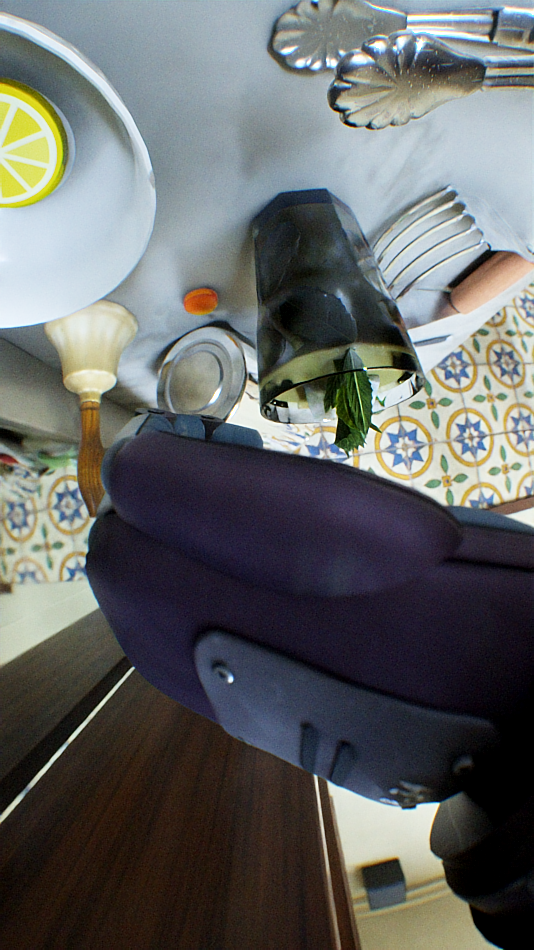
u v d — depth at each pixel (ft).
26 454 0.719
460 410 2.440
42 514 0.760
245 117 0.276
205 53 0.170
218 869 0.261
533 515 2.424
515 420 2.463
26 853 0.208
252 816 0.371
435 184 0.421
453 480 2.403
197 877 0.243
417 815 2.207
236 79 0.214
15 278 0.349
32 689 0.536
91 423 0.674
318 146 0.343
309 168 0.387
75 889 0.178
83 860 0.233
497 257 0.596
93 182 0.287
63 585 0.792
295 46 0.173
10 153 0.172
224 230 0.509
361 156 0.365
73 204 0.312
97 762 0.486
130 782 0.440
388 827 2.186
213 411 0.841
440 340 1.161
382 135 0.321
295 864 0.269
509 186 0.396
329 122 0.298
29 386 0.703
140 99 0.210
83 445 0.658
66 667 0.692
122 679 0.954
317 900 0.206
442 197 0.453
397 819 2.197
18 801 0.335
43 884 0.166
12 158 0.179
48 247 0.351
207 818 0.365
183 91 0.216
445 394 2.441
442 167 0.378
